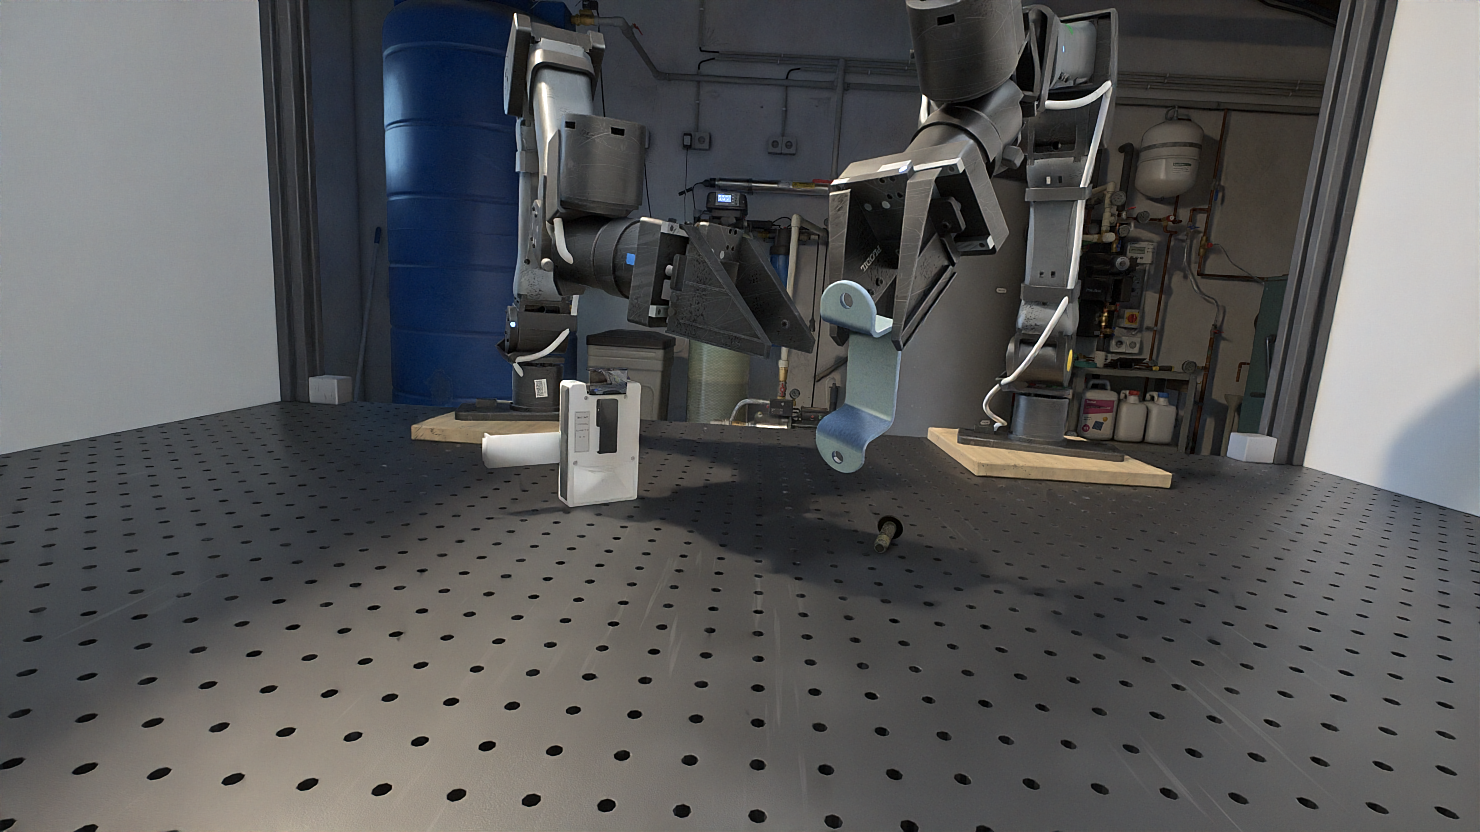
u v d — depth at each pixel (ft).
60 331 2.059
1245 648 1.187
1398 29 2.650
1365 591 1.499
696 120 11.712
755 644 1.095
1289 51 11.258
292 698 0.880
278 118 2.846
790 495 1.995
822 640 1.123
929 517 1.859
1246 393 10.965
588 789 0.749
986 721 0.922
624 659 1.025
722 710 0.911
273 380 2.982
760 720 0.897
